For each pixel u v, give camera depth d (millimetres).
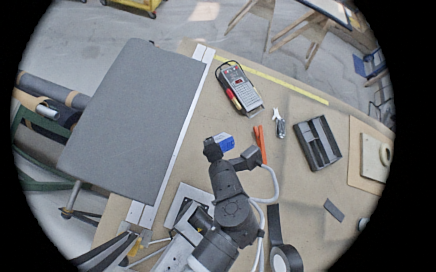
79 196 997
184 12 2016
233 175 323
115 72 641
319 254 557
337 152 686
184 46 745
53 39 1621
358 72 2263
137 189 533
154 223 515
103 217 494
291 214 592
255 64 779
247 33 2073
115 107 607
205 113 661
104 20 1796
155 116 619
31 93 991
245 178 607
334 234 590
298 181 636
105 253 231
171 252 316
